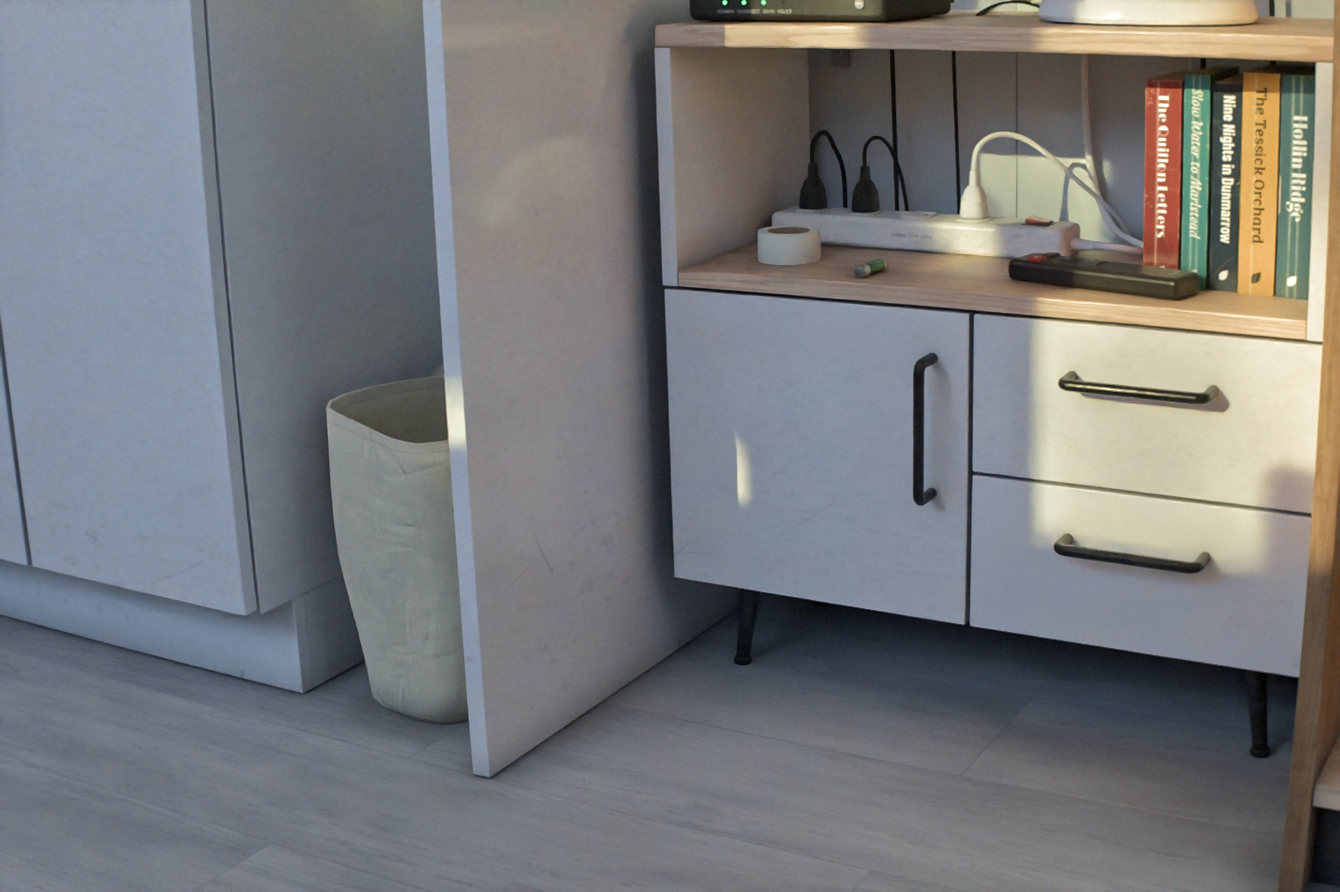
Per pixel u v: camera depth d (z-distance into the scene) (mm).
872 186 1744
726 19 1613
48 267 1706
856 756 1592
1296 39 1330
